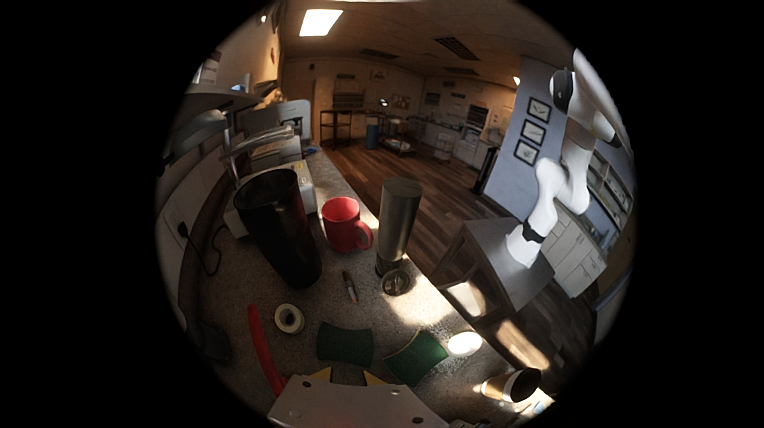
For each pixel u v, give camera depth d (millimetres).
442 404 92
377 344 187
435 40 1565
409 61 3233
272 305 186
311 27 798
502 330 847
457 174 3392
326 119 3636
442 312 244
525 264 431
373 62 3434
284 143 513
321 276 265
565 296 966
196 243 138
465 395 100
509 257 459
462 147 4338
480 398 85
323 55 2427
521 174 1894
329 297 237
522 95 1295
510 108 2723
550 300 991
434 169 3348
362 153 3528
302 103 799
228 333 83
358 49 2358
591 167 651
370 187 2307
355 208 326
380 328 211
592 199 790
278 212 136
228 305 129
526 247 416
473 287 1220
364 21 1000
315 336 173
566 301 894
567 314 725
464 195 2603
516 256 450
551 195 311
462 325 222
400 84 4569
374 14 798
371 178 2541
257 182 162
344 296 246
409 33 1446
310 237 218
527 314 925
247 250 251
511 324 877
